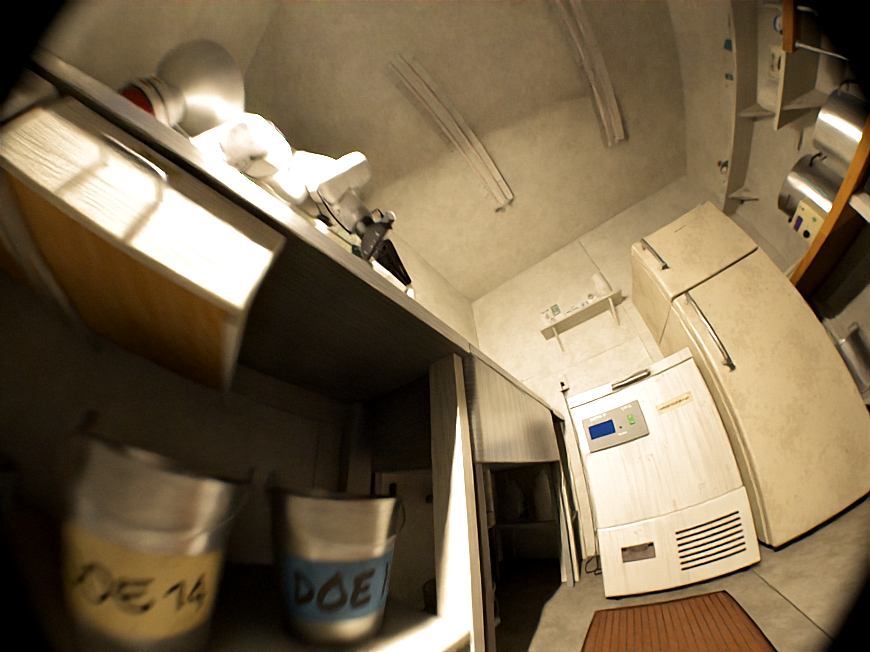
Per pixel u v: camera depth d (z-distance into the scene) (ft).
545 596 2.108
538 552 3.649
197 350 0.896
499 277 7.323
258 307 1.279
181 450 1.225
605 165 4.140
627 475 2.063
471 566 1.029
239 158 1.152
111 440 0.466
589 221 5.490
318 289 1.213
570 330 5.257
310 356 1.808
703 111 1.988
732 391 1.456
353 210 1.586
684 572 1.081
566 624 1.402
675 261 2.428
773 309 1.163
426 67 2.854
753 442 1.086
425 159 4.358
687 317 2.139
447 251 6.454
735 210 2.544
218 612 0.526
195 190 0.562
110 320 0.596
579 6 1.560
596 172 4.329
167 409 1.236
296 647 0.522
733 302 1.645
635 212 4.759
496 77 2.977
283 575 0.728
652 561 1.399
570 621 1.429
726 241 1.802
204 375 1.148
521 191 4.962
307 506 0.876
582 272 5.531
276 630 0.591
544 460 2.632
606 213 5.213
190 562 0.390
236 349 0.837
